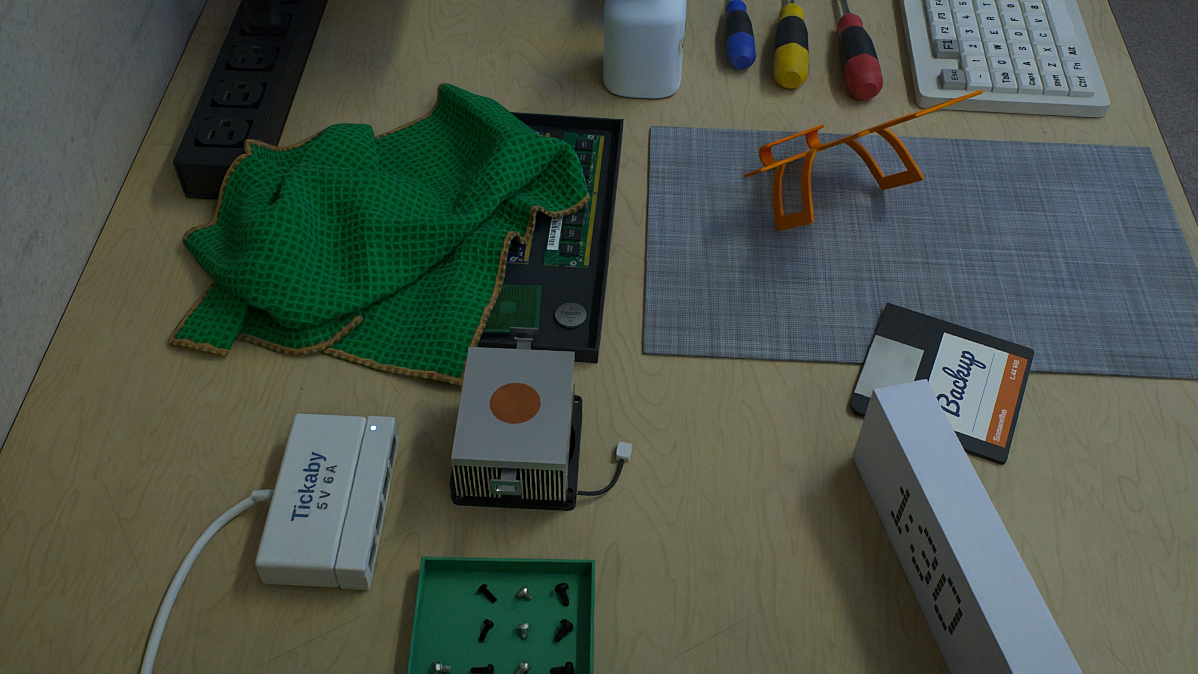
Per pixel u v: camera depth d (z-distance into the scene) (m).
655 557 0.632
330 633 0.600
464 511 0.648
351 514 0.618
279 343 0.719
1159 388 0.711
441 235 0.746
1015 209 0.808
